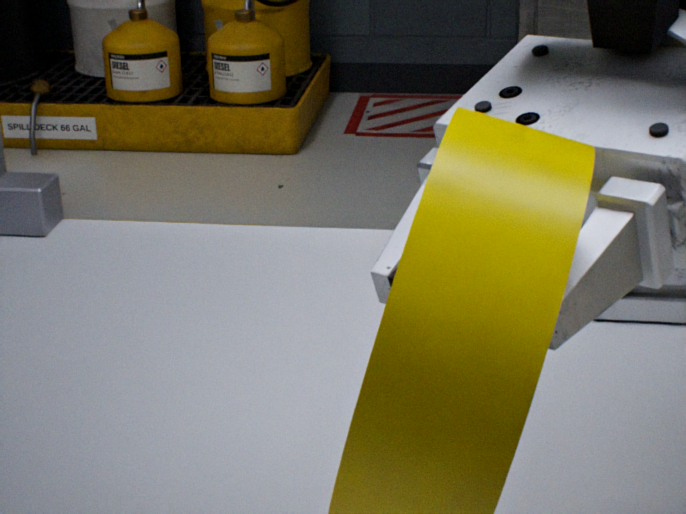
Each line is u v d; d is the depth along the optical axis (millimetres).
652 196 326
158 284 711
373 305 677
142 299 691
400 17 3887
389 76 3974
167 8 3692
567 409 563
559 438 538
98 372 607
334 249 758
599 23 386
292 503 494
